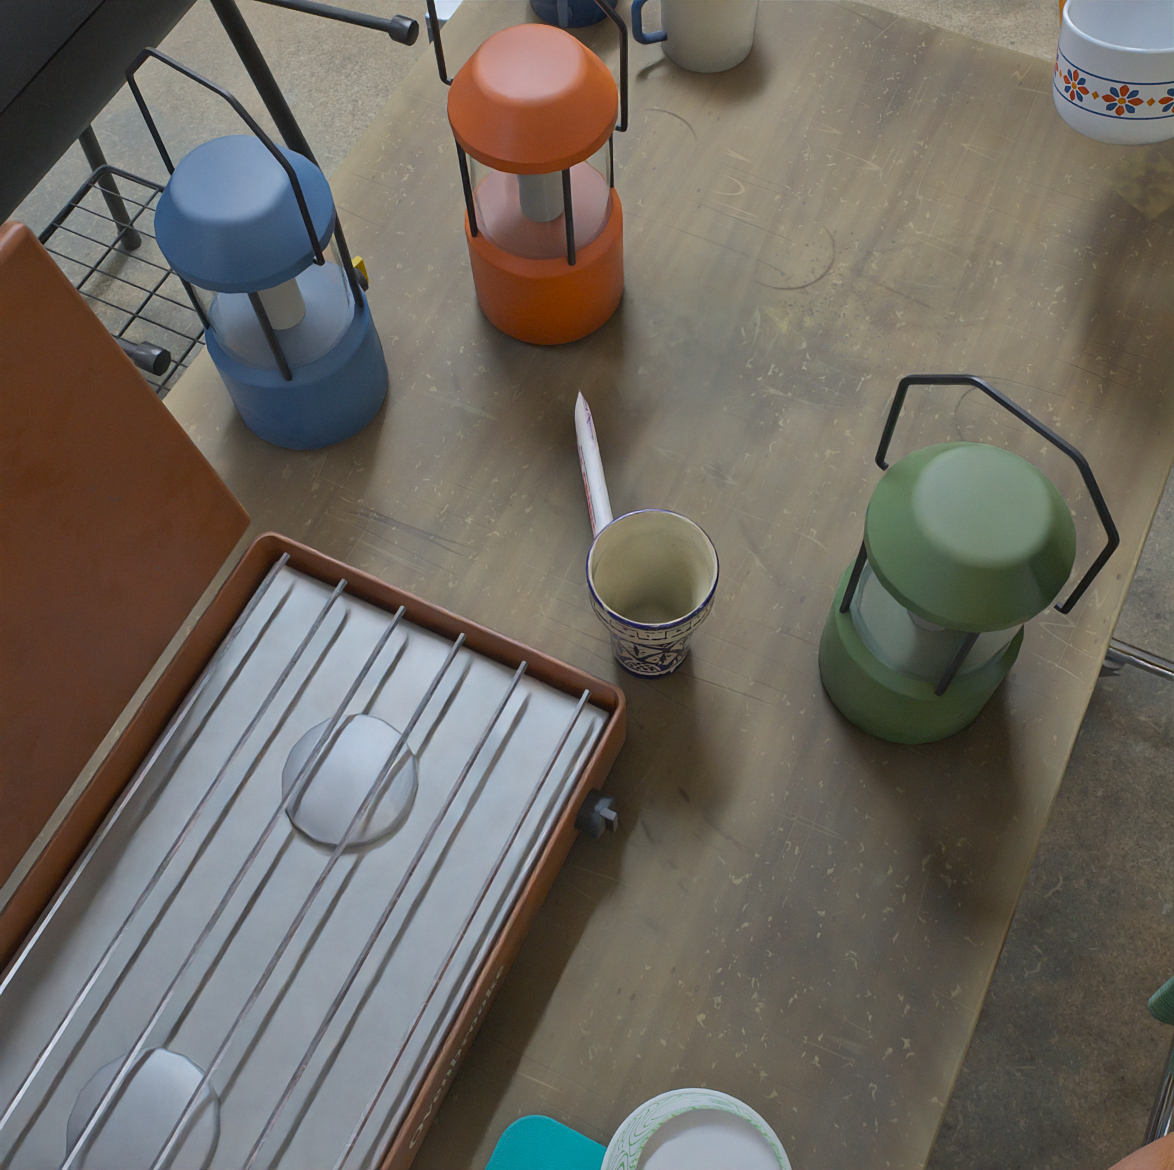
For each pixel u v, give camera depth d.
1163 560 1.760
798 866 0.812
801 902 0.803
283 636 0.840
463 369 0.983
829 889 0.806
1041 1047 1.493
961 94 1.092
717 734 0.852
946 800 0.828
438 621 0.837
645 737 0.852
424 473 0.944
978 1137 1.454
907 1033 0.768
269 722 0.815
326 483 0.943
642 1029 0.772
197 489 0.784
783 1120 0.749
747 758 0.844
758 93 1.099
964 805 0.827
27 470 0.663
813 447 0.945
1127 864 1.582
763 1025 0.772
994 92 1.092
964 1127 1.459
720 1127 0.441
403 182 1.066
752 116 1.088
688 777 0.839
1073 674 0.863
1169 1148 0.586
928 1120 0.747
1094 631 0.876
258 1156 0.705
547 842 0.788
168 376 1.672
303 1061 0.705
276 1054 0.728
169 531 0.773
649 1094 0.757
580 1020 0.776
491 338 0.995
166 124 2.157
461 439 0.956
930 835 0.819
